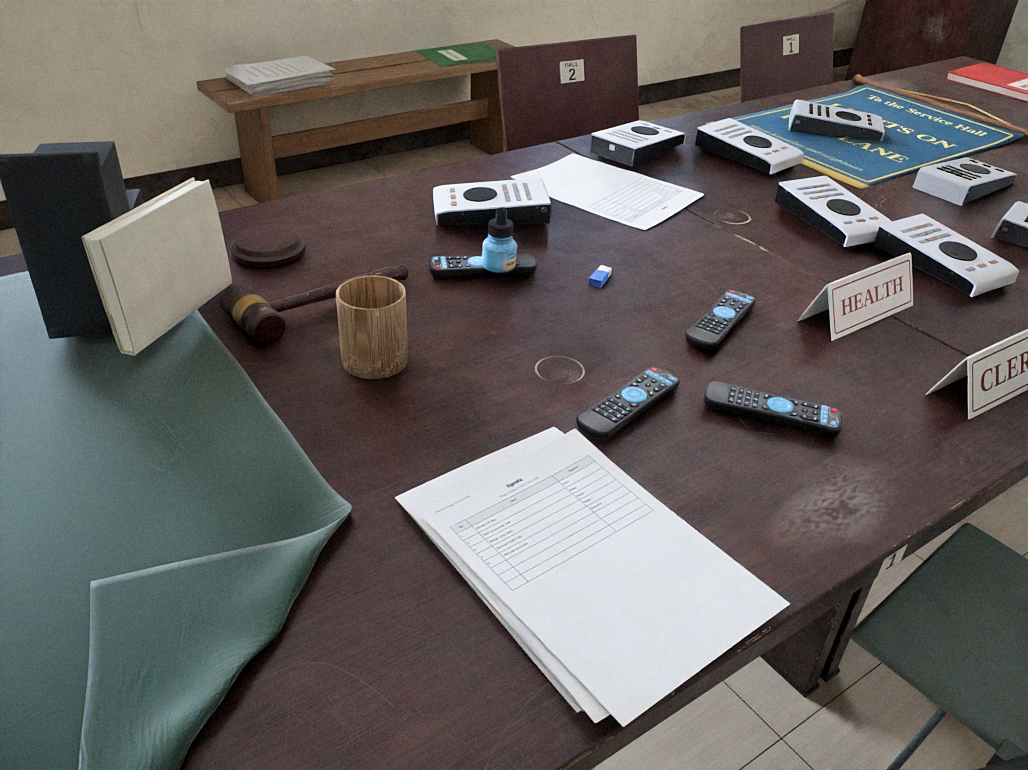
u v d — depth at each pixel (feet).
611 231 4.747
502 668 2.413
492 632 2.512
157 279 3.520
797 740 5.001
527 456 3.063
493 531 2.766
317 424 3.259
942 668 3.803
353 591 2.613
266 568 2.643
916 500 3.061
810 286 4.330
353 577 2.657
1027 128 6.546
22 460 3.018
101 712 2.239
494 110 11.881
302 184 11.183
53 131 9.585
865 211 4.821
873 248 4.720
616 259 4.476
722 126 5.811
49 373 3.442
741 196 5.228
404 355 3.552
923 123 6.518
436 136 12.469
